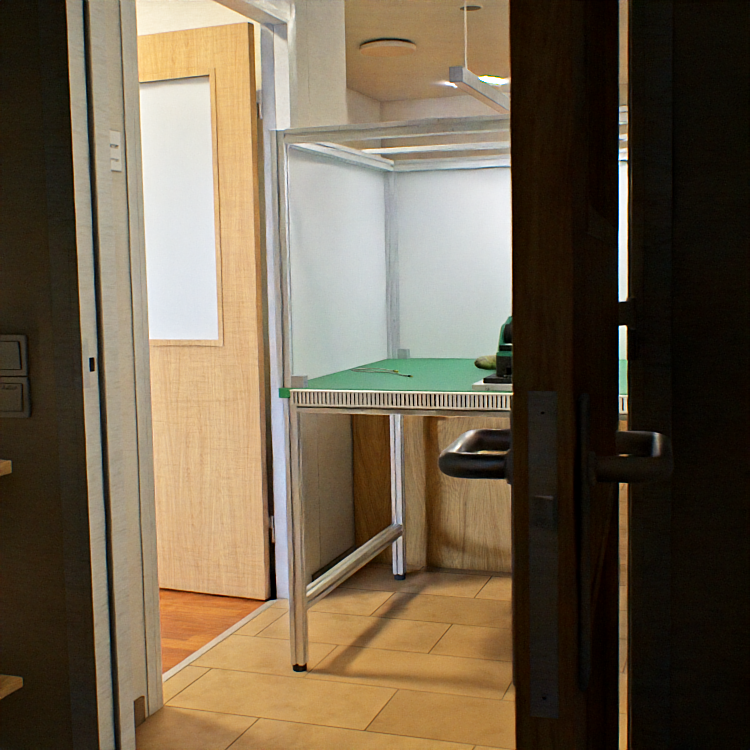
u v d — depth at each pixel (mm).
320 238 3515
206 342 3988
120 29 2810
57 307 2096
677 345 1734
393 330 4164
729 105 1676
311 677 3239
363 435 4464
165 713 2995
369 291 3978
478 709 2979
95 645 2142
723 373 1715
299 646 3276
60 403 2114
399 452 4189
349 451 4459
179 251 4022
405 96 10066
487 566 4344
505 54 8183
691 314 1722
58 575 2160
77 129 2067
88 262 2106
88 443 2112
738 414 1713
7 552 2195
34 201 2098
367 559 3826
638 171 1723
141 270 2911
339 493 4355
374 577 4282
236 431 3974
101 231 2125
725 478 1729
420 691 3115
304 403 3153
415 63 8468
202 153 3944
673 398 1743
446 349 4145
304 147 3277
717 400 1722
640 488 1768
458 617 3769
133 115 2865
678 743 1792
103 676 2170
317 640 3563
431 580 4225
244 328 3921
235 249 3906
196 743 2799
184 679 3244
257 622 3759
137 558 2918
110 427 2163
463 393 2997
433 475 4382
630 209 1785
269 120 3874
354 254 3822
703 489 1741
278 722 2920
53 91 2055
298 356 3352
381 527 4476
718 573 1746
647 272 1733
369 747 2755
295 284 3324
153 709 2994
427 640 3542
